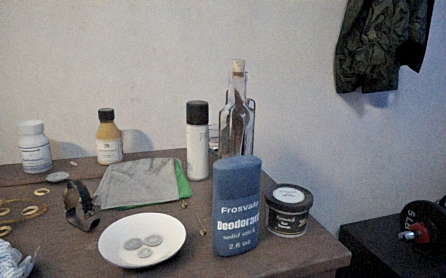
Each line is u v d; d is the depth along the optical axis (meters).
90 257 0.383
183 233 0.396
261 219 0.469
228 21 0.735
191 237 0.425
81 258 0.381
